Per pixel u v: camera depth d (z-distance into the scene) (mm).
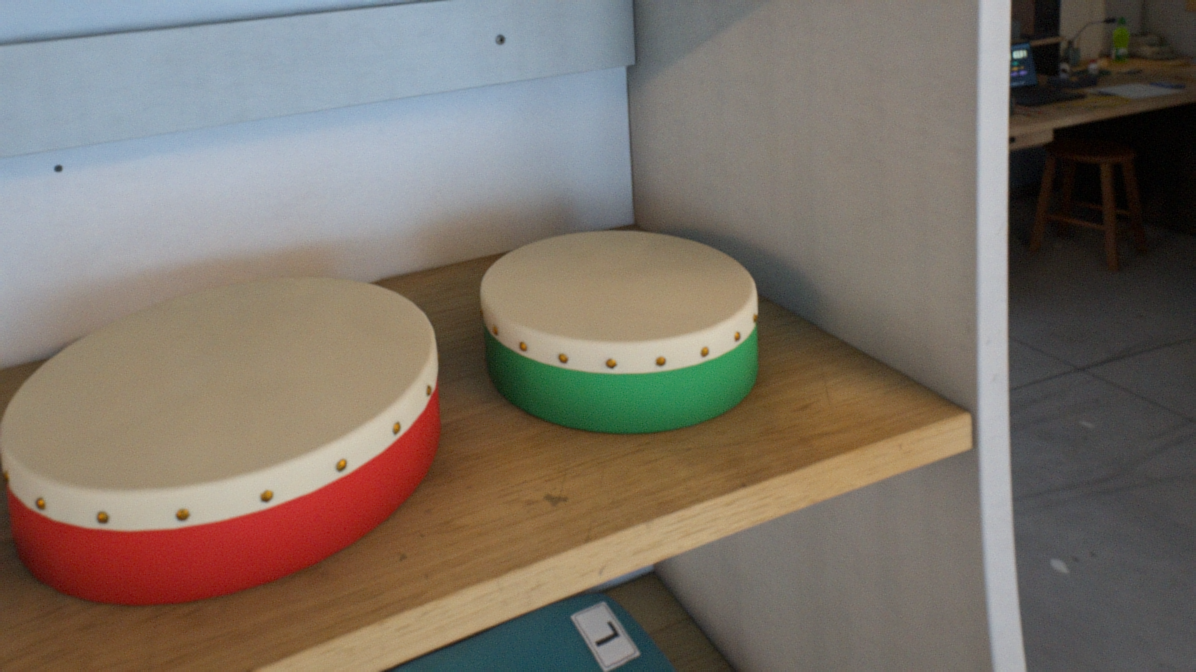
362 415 415
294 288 561
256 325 515
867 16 508
